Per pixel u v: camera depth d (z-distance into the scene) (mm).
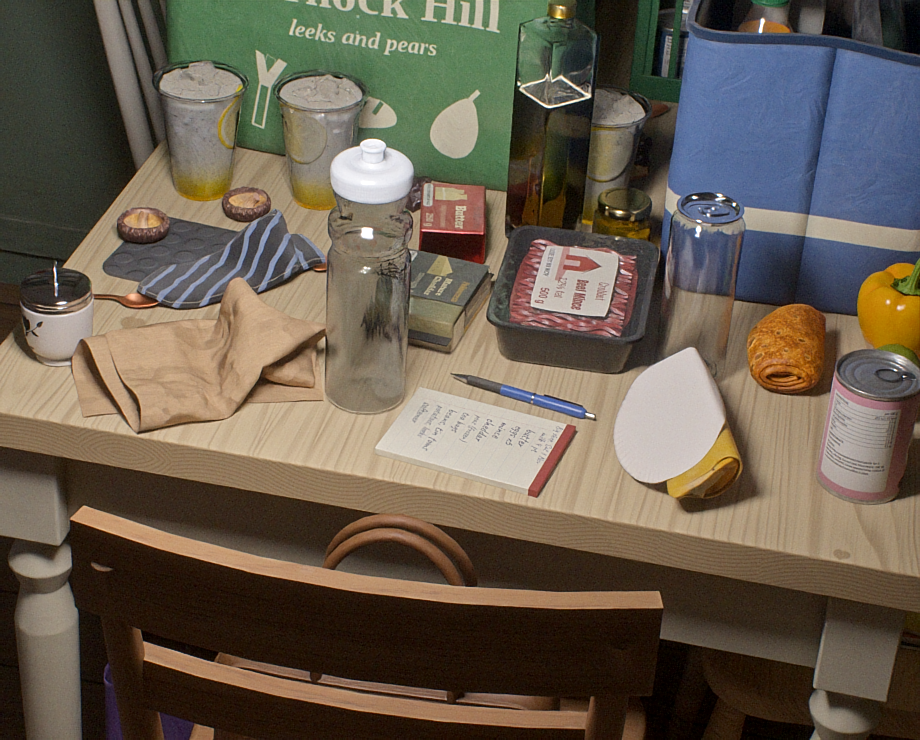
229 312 1859
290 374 1842
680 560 1723
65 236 3298
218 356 1854
